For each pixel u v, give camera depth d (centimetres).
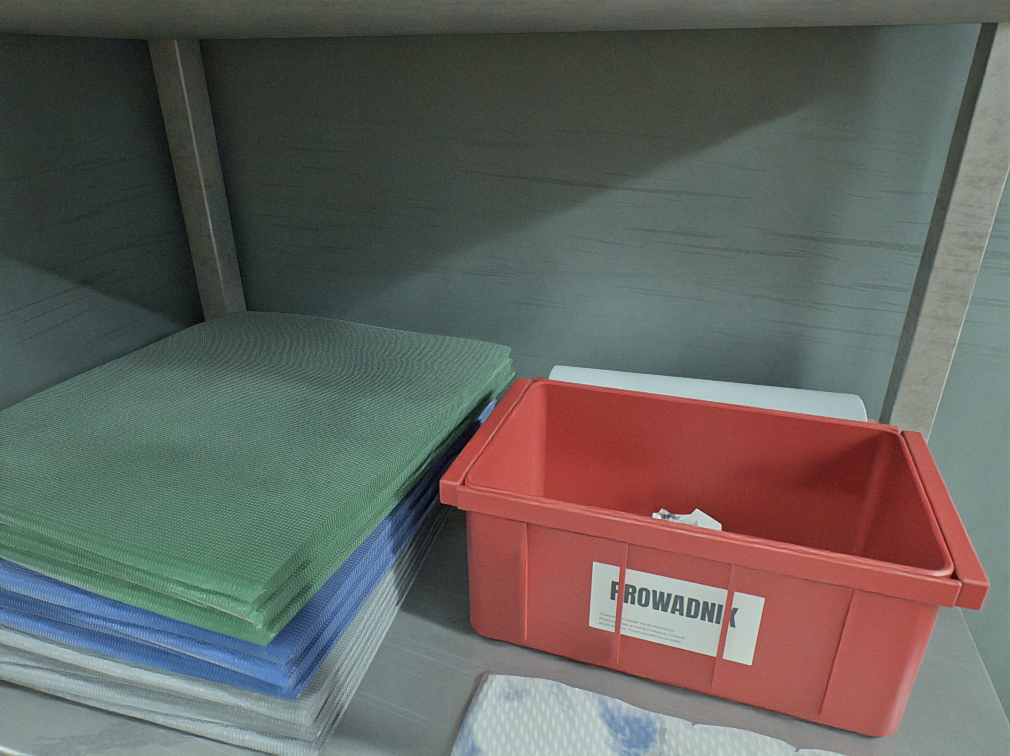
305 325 56.3
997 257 50.2
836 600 31.6
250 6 27.0
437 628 41.3
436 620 41.9
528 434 47.7
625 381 53.1
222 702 32.8
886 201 50.8
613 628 36.6
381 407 43.0
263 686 31.0
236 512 32.8
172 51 56.9
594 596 36.2
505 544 36.8
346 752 33.9
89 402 43.3
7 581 34.3
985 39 42.0
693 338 59.4
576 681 37.7
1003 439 55.3
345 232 65.1
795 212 52.9
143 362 49.9
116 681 35.1
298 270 68.5
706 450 45.8
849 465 43.0
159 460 37.1
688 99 51.8
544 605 37.7
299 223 66.2
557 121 55.3
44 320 53.9
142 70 60.1
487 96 56.1
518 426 44.9
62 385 46.7
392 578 41.2
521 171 57.8
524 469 47.9
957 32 45.5
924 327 48.7
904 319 53.8
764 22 39.0
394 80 57.8
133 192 60.7
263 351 51.2
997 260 50.2
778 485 45.1
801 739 34.4
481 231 61.1
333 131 61.3
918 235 51.1
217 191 63.3
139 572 30.6
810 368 57.5
